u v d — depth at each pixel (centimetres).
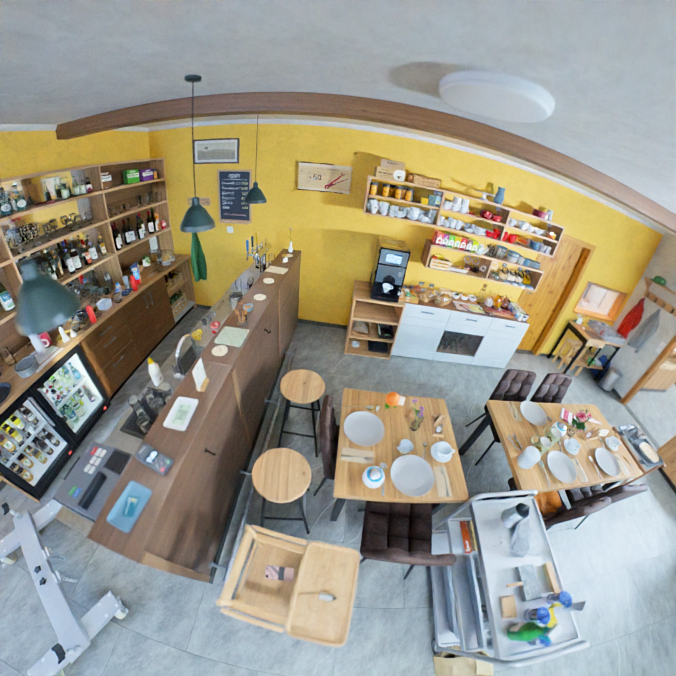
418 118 132.2
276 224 308.3
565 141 102.1
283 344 297.7
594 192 212.7
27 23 28.4
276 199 291.0
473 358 334.1
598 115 58.8
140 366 270.0
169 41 55.9
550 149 127.0
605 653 73.1
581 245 270.3
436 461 144.6
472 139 134.3
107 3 31.3
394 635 103.8
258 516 165.4
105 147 193.9
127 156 227.8
